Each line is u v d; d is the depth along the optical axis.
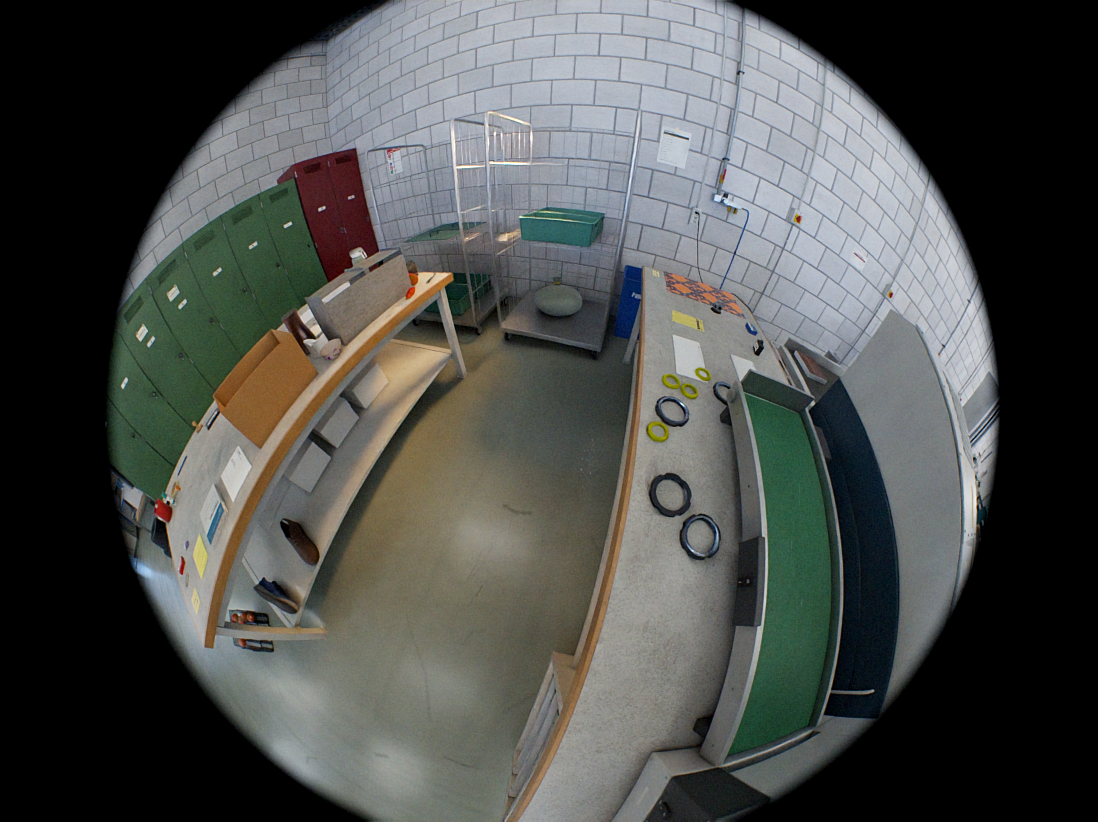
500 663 0.728
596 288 2.135
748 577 0.289
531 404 1.590
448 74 0.692
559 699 0.375
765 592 0.260
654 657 0.291
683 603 0.351
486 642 0.785
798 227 1.009
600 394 1.665
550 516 1.168
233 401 0.356
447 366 1.786
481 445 1.394
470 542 1.065
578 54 0.546
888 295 0.748
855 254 0.815
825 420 0.583
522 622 0.855
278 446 0.492
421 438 1.399
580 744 0.183
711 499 0.481
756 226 1.194
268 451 0.475
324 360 0.729
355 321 0.785
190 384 0.577
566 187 1.487
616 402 1.628
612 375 1.784
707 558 0.401
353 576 0.867
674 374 0.723
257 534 0.681
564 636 0.822
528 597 0.928
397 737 0.365
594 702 0.243
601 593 0.389
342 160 1.146
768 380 0.516
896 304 0.745
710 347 0.835
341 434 1.100
